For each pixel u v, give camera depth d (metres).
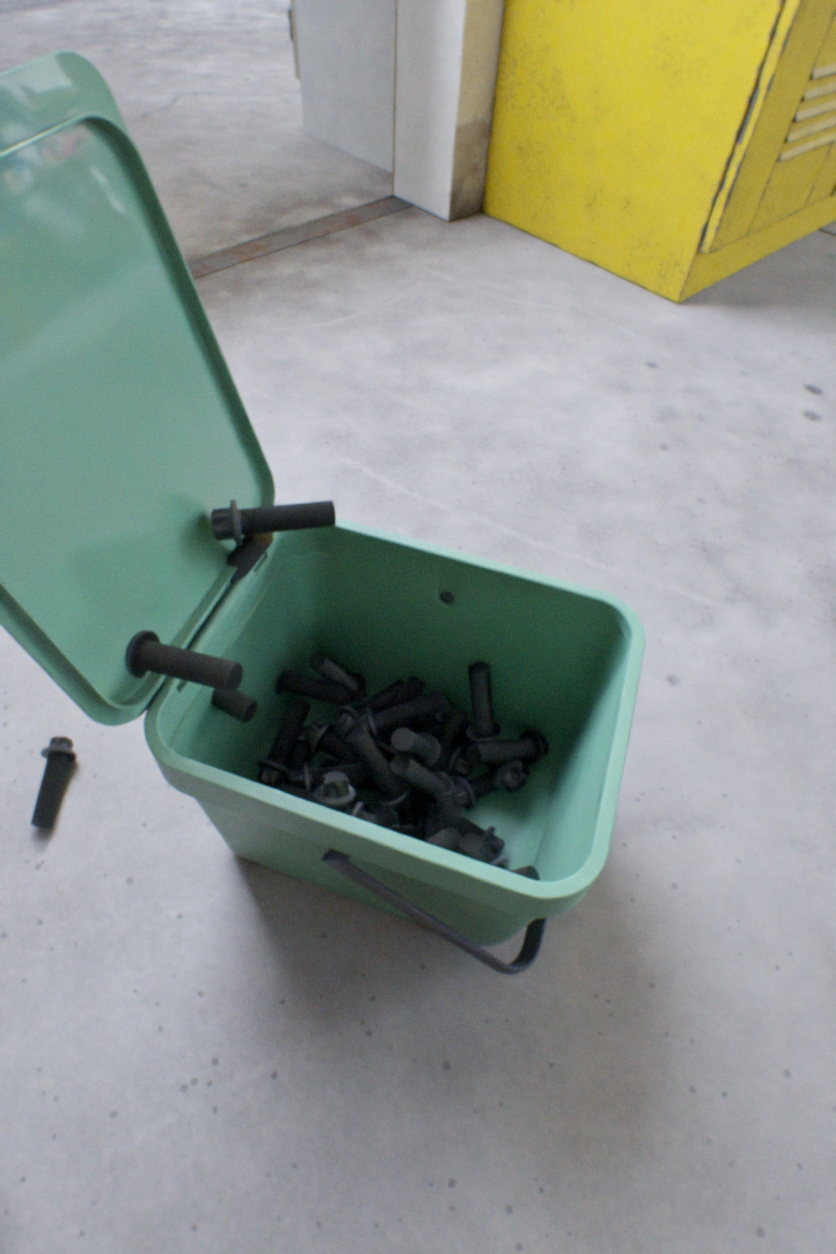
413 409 0.852
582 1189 0.394
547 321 0.998
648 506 0.759
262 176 1.297
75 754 0.537
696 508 0.761
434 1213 0.385
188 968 0.459
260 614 0.461
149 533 0.354
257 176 1.296
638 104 0.932
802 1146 0.409
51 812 0.509
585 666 0.473
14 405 0.273
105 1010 0.441
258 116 1.511
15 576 0.284
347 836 0.333
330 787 0.439
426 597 0.480
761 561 0.714
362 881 0.365
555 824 0.464
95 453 0.315
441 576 0.463
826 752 0.578
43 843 0.506
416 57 1.064
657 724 0.589
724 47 0.822
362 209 1.214
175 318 0.350
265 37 1.941
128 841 0.510
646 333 0.989
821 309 1.059
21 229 0.266
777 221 1.059
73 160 0.282
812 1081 0.430
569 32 0.948
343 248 1.119
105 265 0.305
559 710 0.518
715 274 1.078
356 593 0.502
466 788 0.517
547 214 1.130
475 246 1.142
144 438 0.342
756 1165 0.403
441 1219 0.383
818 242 1.215
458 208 1.191
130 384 0.328
